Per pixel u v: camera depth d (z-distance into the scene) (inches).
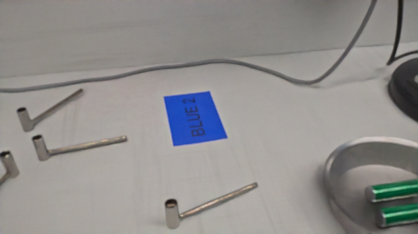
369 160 14.99
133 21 20.06
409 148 14.49
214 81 20.34
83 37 20.08
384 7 22.24
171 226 12.63
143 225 12.89
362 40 23.31
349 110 18.22
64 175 14.77
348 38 23.05
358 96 19.18
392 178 14.53
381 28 23.05
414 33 23.70
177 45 21.31
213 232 12.66
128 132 16.88
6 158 14.05
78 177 14.68
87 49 20.51
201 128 17.05
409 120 17.58
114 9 19.51
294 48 22.78
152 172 14.90
